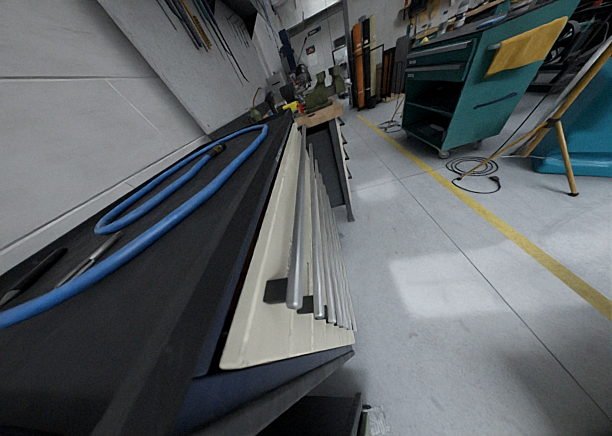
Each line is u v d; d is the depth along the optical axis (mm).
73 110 372
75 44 403
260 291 117
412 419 526
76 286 125
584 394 461
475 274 746
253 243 228
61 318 117
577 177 908
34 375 87
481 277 731
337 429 331
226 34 1102
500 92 1012
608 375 469
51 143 330
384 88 3296
